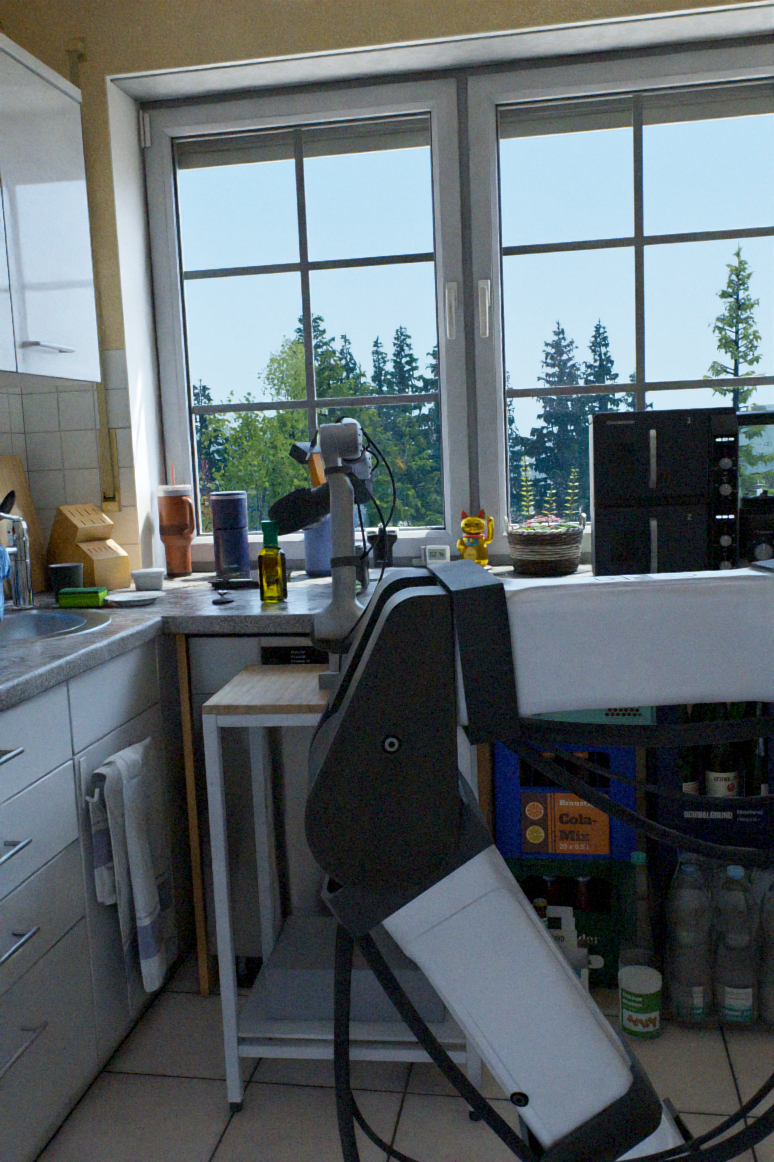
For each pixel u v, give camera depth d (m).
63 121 2.372
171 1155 1.769
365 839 0.415
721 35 2.519
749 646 0.435
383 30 2.501
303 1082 1.958
